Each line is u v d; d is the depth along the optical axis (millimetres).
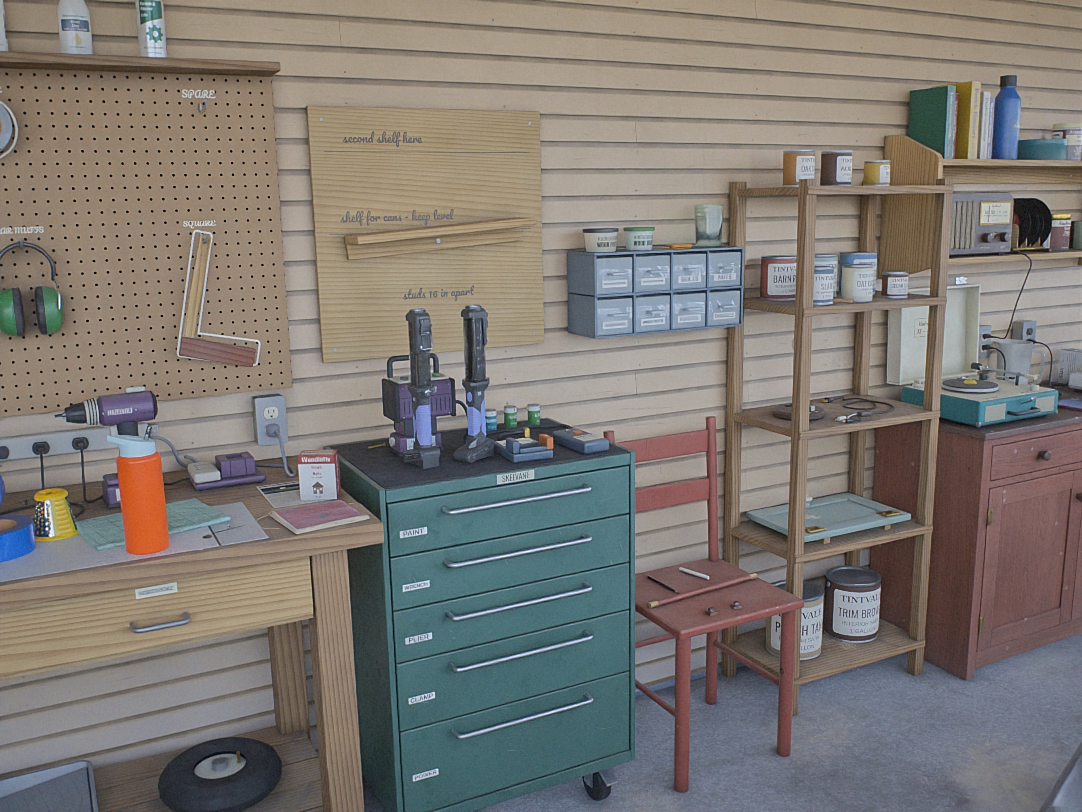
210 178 2185
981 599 3044
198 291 2168
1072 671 3123
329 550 1840
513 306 2594
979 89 3019
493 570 2179
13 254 2032
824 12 2925
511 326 2601
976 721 2840
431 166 2426
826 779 2574
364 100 2342
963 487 3011
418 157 2407
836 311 2695
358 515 1898
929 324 2916
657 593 2658
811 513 3057
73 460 2179
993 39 3261
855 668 3181
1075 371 3596
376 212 2382
